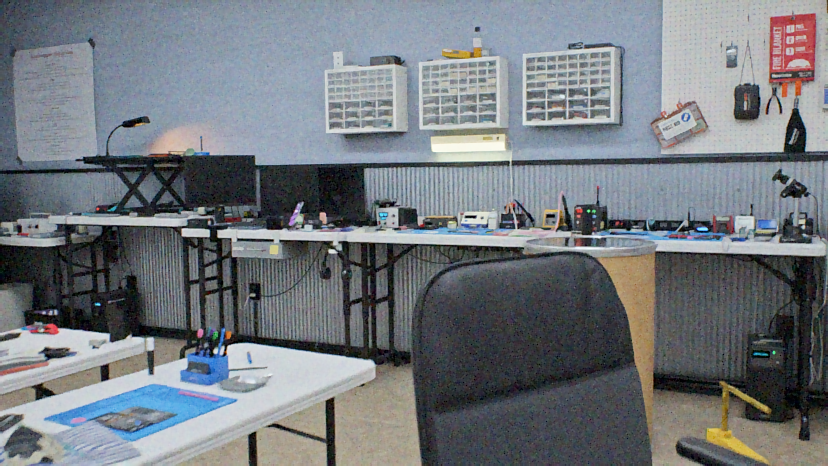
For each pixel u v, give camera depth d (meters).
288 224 4.432
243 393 2.088
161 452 1.658
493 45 4.421
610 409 1.419
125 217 4.975
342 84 4.680
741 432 3.464
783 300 3.861
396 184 4.745
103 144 5.798
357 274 4.918
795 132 3.739
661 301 4.120
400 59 4.652
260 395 2.067
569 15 4.220
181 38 5.391
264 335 5.280
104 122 5.774
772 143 3.823
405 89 4.650
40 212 6.132
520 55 4.358
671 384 4.093
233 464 3.177
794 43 3.695
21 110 6.142
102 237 5.612
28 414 1.927
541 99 4.178
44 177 6.080
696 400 3.949
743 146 3.881
